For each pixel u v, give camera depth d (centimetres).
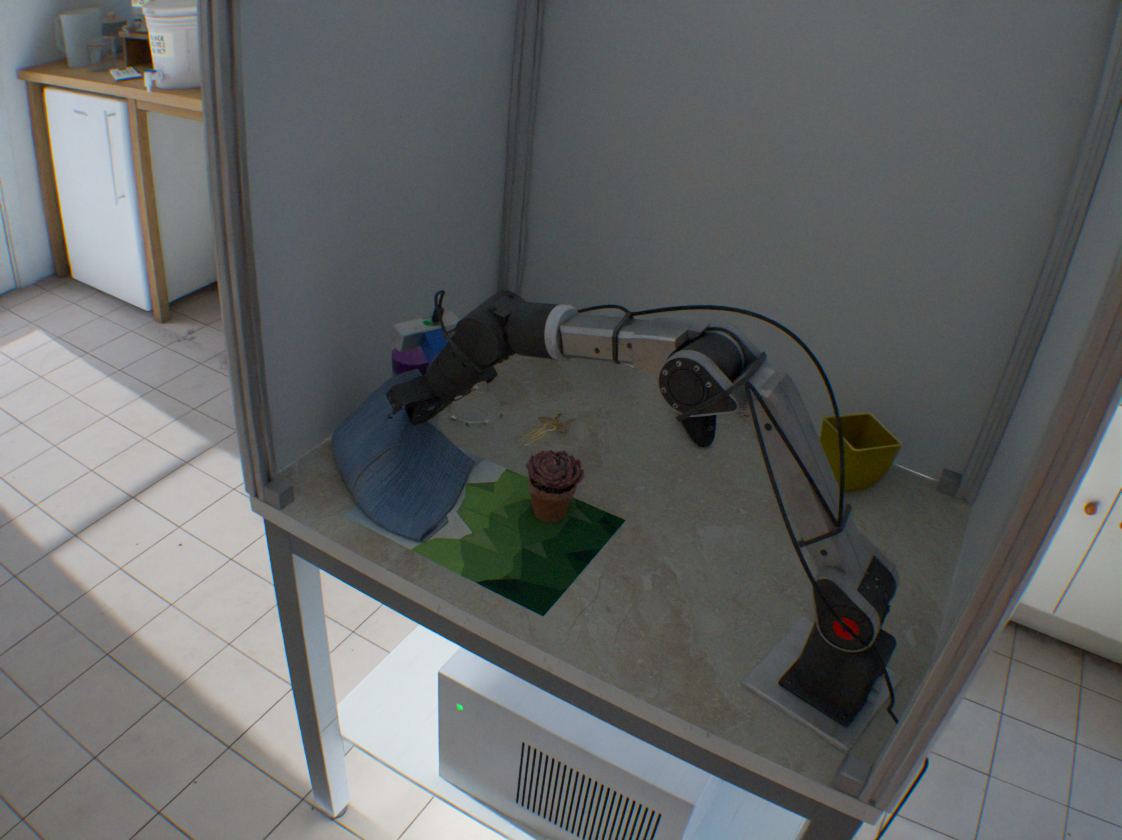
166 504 223.5
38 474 227.8
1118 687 192.8
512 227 142.1
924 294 114.7
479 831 155.1
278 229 98.4
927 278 113.4
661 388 81.1
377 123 106.5
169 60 242.7
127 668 176.9
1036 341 106.1
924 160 106.3
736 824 134.8
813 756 83.6
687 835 118.3
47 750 155.9
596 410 134.2
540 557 105.6
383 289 120.9
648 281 137.1
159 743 162.3
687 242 130.3
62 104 276.7
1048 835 157.3
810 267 121.9
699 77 117.1
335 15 92.5
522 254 146.5
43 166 305.2
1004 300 108.9
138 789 152.6
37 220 318.9
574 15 121.9
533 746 119.6
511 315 91.7
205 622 191.1
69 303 314.4
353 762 165.1
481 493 114.9
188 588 199.3
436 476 113.3
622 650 94.2
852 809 80.2
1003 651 202.7
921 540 114.0
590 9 120.2
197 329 303.8
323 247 106.6
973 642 64.8
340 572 109.1
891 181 110.0
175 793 153.3
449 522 109.5
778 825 134.9
